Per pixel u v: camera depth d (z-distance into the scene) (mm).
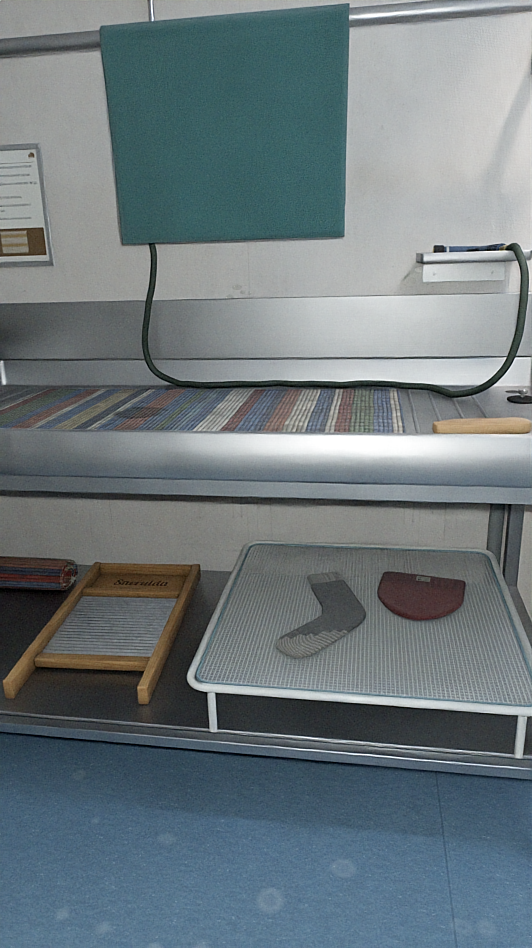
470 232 1638
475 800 1427
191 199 1405
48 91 1689
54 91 1687
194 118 1357
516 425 1145
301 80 1306
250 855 1314
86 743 1631
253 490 1122
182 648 1601
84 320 1850
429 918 1180
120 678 1494
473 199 1614
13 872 1294
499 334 1689
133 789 1486
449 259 1477
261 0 1553
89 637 1625
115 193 1742
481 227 1631
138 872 1285
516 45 1502
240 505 1968
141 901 1227
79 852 1333
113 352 1866
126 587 1870
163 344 1836
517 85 1526
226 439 1077
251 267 1747
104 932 1173
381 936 1151
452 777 1491
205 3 1572
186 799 1454
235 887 1249
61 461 1137
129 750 1603
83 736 1352
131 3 1597
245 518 1979
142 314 1819
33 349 1901
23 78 1689
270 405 1538
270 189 1376
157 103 1359
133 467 1119
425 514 1886
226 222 1411
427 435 1025
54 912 1212
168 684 1468
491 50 1512
